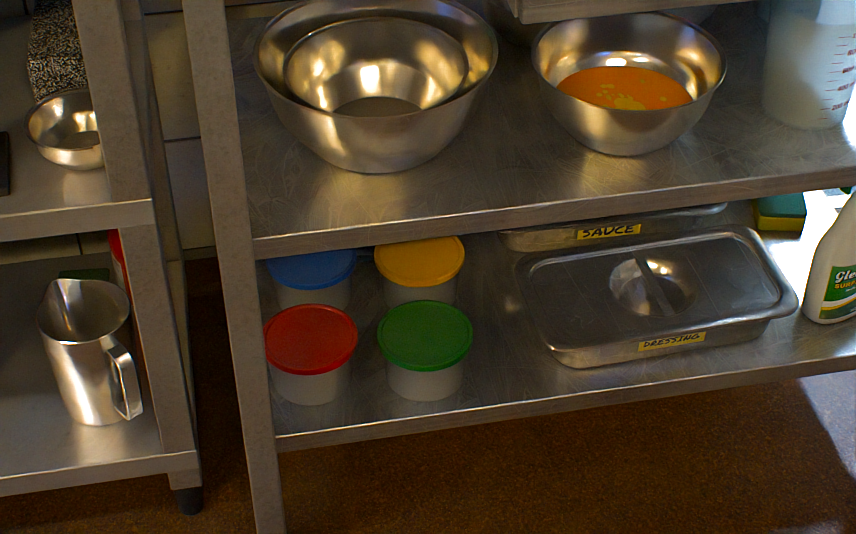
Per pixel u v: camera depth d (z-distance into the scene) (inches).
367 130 52.20
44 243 75.28
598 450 70.10
